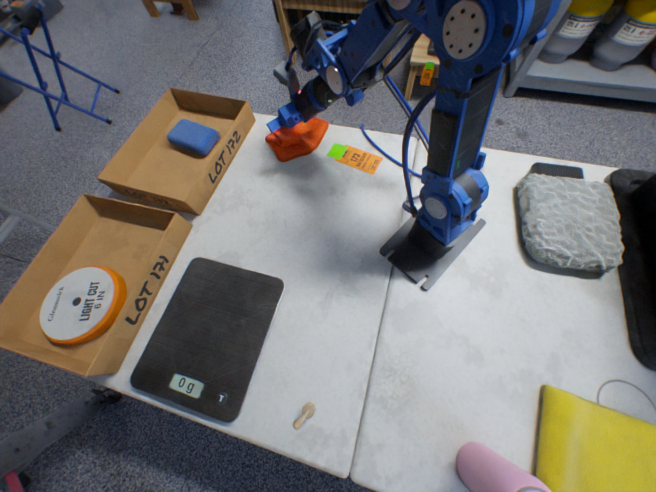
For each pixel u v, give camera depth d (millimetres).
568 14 1359
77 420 948
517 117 1625
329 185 613
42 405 1146
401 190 594
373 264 528
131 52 2193
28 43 1383
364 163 630
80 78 2094
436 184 370
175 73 2037
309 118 573
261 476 995
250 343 459
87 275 523
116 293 508
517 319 468
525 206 526
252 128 704
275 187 621
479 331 464
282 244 559
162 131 712
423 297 495
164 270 536
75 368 435
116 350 465
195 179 642
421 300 493
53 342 504
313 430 422
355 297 503
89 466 1045
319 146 663
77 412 972
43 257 526
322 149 658
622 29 1346
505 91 1676
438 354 454
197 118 729
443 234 433
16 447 752
